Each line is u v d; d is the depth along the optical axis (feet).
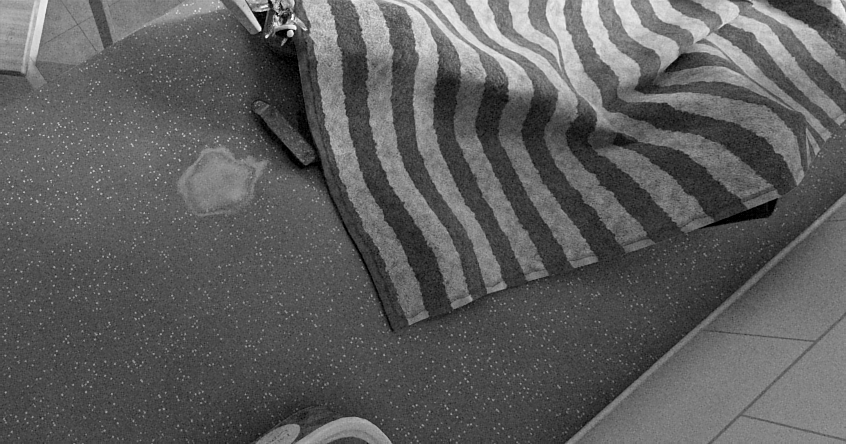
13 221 1.560
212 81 1.693
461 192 1.620
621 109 1.674
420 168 1.630
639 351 1.538
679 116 1.562
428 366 1.505
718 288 1.592
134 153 1.625
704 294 1.586
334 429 1.180
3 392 1.445
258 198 1.605
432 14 1.594
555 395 1.499
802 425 1.109
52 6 5.028
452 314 1.543
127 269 1.539
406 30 1.431
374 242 1.566
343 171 1.614
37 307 1.503
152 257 1.550
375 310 1.537
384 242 1.559
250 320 1.517
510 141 1.665
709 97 1.519
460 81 1.505
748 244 1.629
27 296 1.509
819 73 1.704
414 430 1.462
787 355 1.287
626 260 1.602
